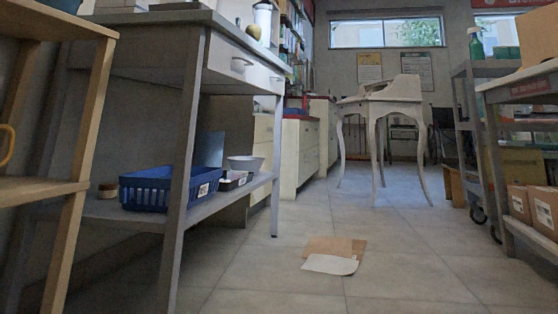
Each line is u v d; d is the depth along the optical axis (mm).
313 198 2613
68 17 790
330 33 6653
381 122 3309
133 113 1432
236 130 1999
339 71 6294
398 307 1068
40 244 1008
